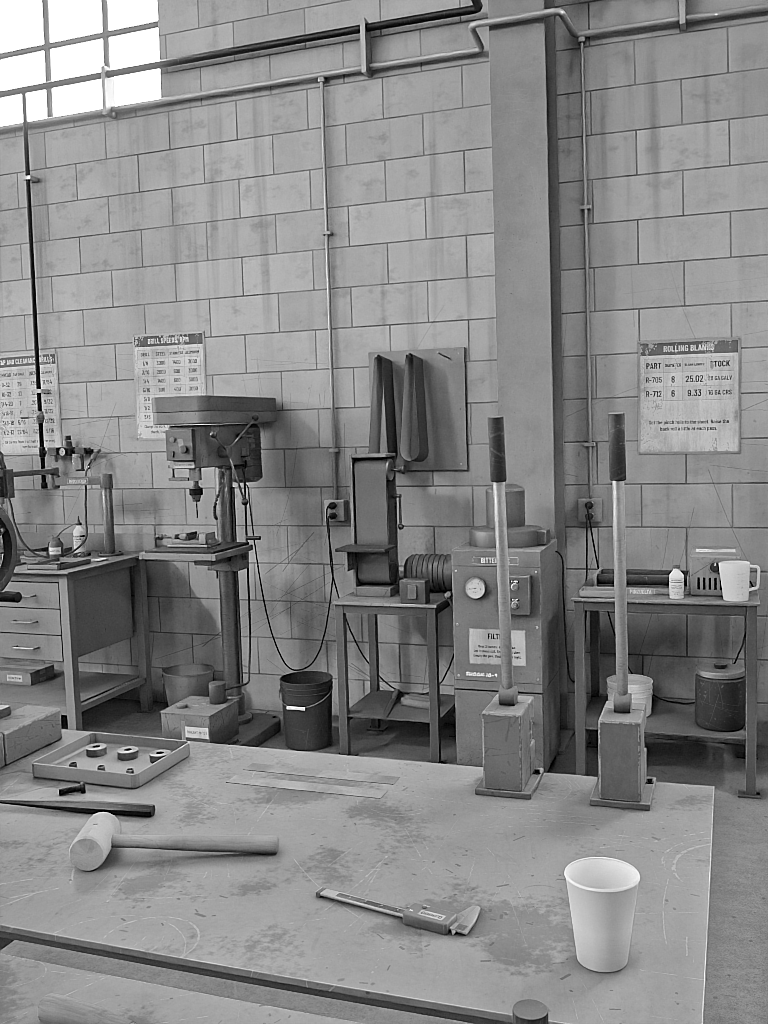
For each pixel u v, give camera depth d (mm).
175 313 5318
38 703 4878
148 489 5470
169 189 5266
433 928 1250
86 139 5410
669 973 1138
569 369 4648
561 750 4488
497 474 1660
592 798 1651
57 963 2821
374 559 4573
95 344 5503
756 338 4362
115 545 5450
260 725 4864
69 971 1181
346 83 4887
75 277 5510
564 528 4707
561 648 4762
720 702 3970
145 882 1416
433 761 4405
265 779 1822
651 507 4578
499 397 4465
